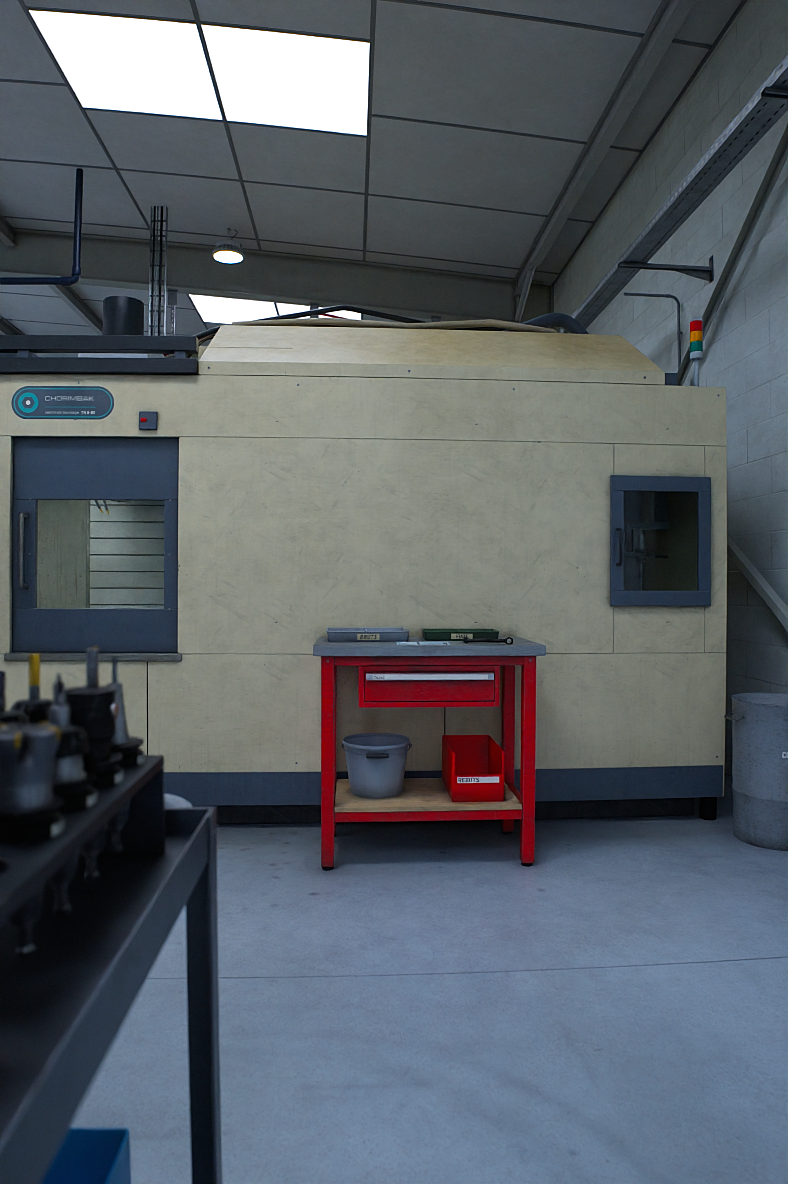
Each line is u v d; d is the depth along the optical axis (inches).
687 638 138.93
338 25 183.49
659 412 138.55
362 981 82.90
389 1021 75.03
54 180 272.48
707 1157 55.60
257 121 228.00
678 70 187.77
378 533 135.43
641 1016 75.54
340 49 192.62
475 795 118.91
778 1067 66.44
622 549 137.27
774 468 154.91
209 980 37.54
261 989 80.93
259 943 91.66
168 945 90.65
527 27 178.48
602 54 185.15
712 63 178.02
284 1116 60.75
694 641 139.01
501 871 115.76
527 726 117.60
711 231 181.32
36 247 318.98
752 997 78.58
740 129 124.35
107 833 34.76
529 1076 66.14
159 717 133.13
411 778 133.52
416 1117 60.80
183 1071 66.41
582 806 141.79
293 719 134.57
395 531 135.62
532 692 117.63
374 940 92.80
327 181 260.62
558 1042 71.30
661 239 167.08
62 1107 17.33
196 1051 37.50
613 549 137.16
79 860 33.64
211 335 168.44
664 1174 54.02
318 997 79.47
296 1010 76.89
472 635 125.87
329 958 88.11
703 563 138.21
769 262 155.52
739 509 169.57
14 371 130.35
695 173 139.70
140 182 270.46
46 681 131.91
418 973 84.73
